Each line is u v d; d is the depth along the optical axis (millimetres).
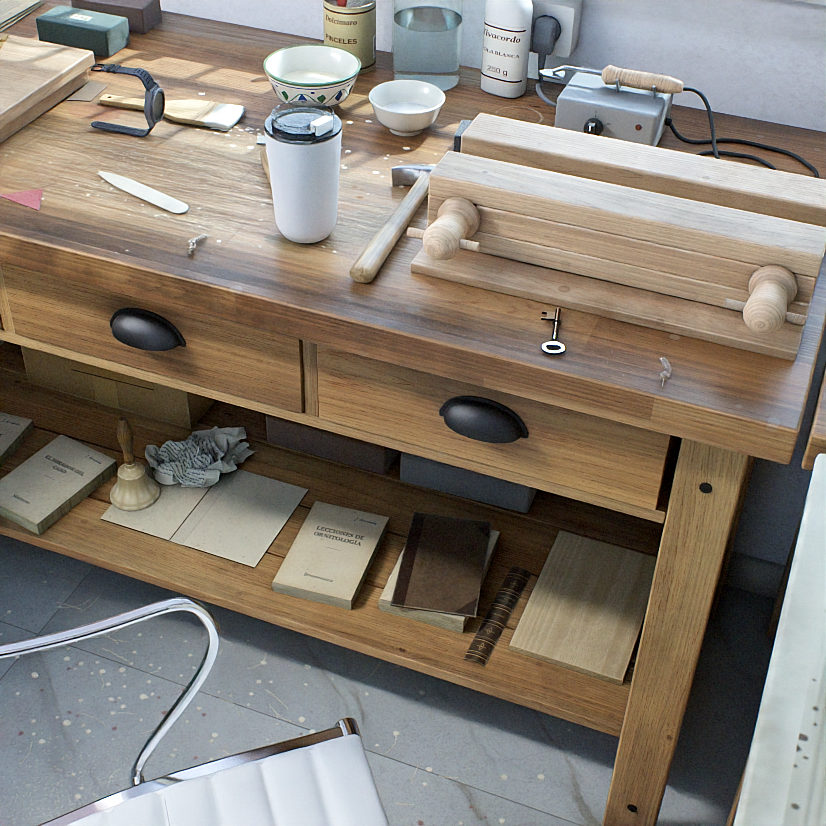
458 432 1370
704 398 1215
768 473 2065
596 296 1329
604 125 1584
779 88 1686
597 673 1786
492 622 1864
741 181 1355
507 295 1349
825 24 1615
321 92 1625
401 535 2014
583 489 1385
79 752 1924
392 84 1659
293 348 1425
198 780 1403
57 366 2241
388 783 1893
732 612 2178
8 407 2241
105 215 1461
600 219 1307
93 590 2185
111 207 1476
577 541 1991
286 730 1964
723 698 2032
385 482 2108
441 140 1629
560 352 1262
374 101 1635
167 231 1436
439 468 2058
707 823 1851
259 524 2019
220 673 2049
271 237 1431
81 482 2055
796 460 2029
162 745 1937
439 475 2067
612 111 1569
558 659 1802
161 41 1859
